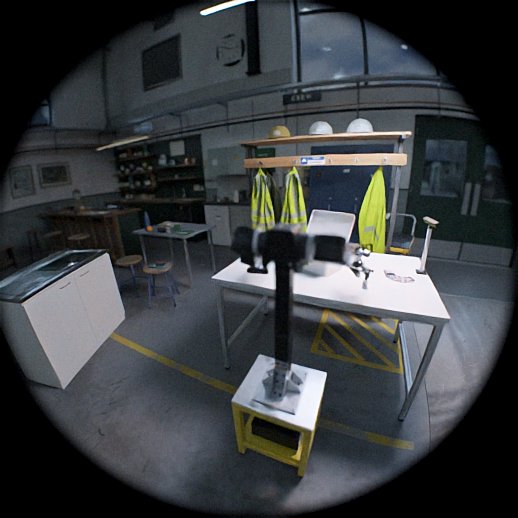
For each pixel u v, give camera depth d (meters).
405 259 1.618
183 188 5.336
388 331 2.041
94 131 5.220
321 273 1.413
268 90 3.527
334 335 2.045
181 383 1.606
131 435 1.216
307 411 0.912
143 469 1.026
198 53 4.097
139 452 1.120
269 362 1.187
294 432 1.024
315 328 2.153
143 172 5.445
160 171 5.471
